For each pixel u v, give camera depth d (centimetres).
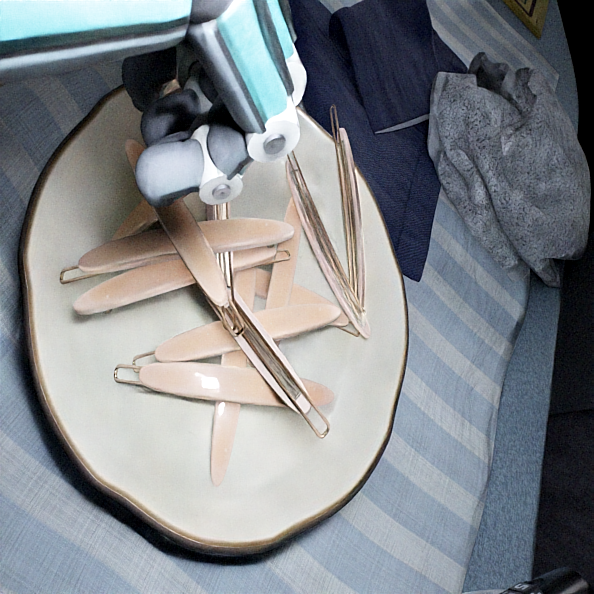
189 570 16.6
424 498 21.8
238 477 16.7
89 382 15.1
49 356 13.4
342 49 31.1
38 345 13.0
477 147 28.2
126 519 16.3
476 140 28.1
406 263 26.7
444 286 27.8
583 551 43.8
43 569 14.8
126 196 18.3
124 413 15.6
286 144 6.2
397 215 27.6
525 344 29.4
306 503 15.8
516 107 32.6
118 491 12.7
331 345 20.8
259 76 5.0
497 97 30.7
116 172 17.9
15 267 17.6
